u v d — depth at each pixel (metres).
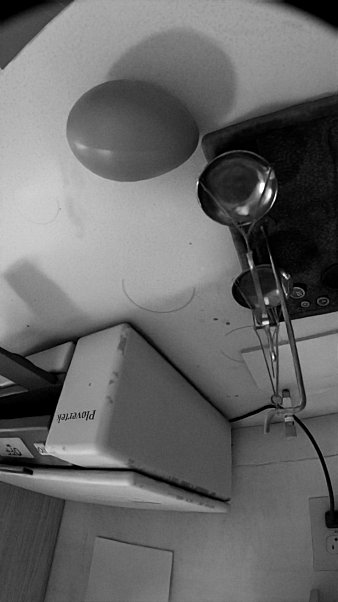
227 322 0.325
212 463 0.425
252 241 0.226
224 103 0.158
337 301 0.266
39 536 0.616
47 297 0.322
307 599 0.349
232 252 0.250
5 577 0.505
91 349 0.332
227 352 0.372
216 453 0.447
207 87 0.151
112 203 0.224
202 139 0.174
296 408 0.119
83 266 0.280
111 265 0.276
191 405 0.413
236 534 0.473
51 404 0.388
